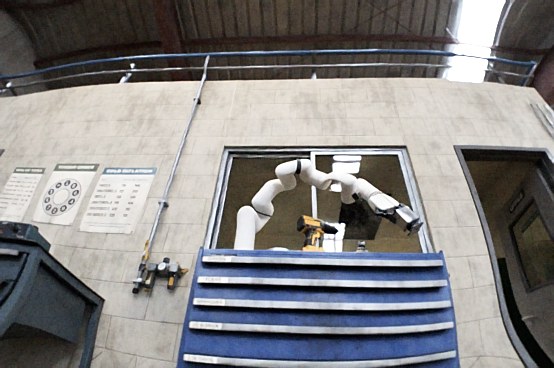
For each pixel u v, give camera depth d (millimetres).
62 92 3167
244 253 1326
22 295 1113
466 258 1808
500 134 2431
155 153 2503
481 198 3836
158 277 1854
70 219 2139
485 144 2370
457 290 1691
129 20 7334
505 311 1549
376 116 2632
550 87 6804
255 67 3110
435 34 7162
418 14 6870
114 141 2619
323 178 1621
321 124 2609
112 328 1663
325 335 1092
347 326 1107
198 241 1990
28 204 2239
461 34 7006
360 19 7090
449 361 978
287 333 1104
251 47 7751
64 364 1511
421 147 2386
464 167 2228
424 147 2384
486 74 7747
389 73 7994
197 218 2098
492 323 1528
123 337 1631
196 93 2972
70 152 2572
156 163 2434
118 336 1634
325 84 2950
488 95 2751
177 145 2546
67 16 7173
